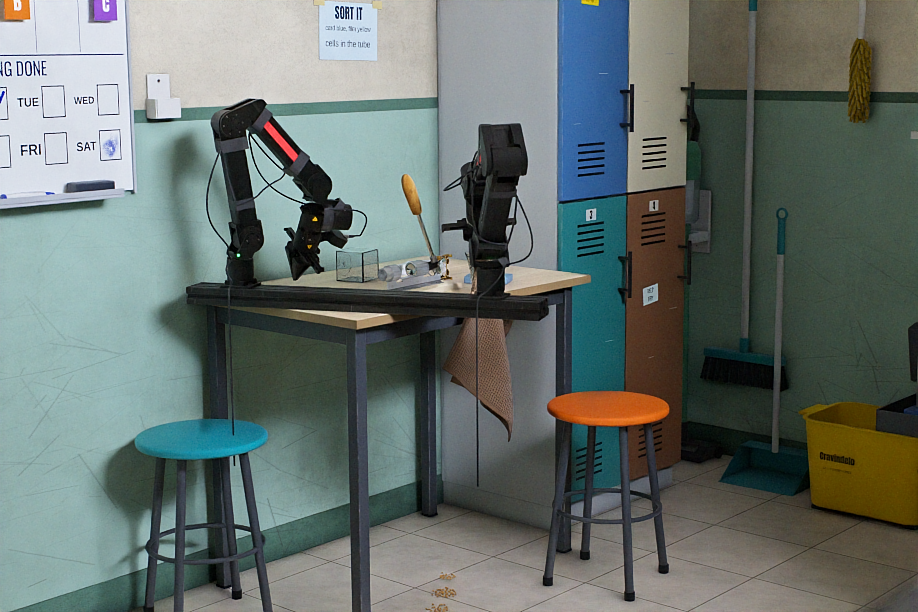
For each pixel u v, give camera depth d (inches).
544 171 155.93
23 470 129.85
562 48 152.42
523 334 160.81
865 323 176.63
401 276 150.41
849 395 179.27
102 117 131.46
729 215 186.93
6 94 124.14
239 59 143.02
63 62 127.90
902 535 159.90
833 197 177.18
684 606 140.05
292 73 148.26
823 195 178.01
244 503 149.58
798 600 141.35
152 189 136.95
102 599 137.60
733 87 184.16
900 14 168.72
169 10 136.26
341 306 130.21
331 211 135.81
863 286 176.16
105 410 135.67
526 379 161.38
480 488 168.03
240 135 131.52
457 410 168.76
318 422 156.13
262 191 133.69
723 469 185.40
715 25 184.66
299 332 133.52
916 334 163.52
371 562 152.70
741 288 187.19
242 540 149.81
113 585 138.37
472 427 167.59
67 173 129.39
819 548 155.95
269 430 151.05
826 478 166.88
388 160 159.77
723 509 169.35
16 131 125.21
